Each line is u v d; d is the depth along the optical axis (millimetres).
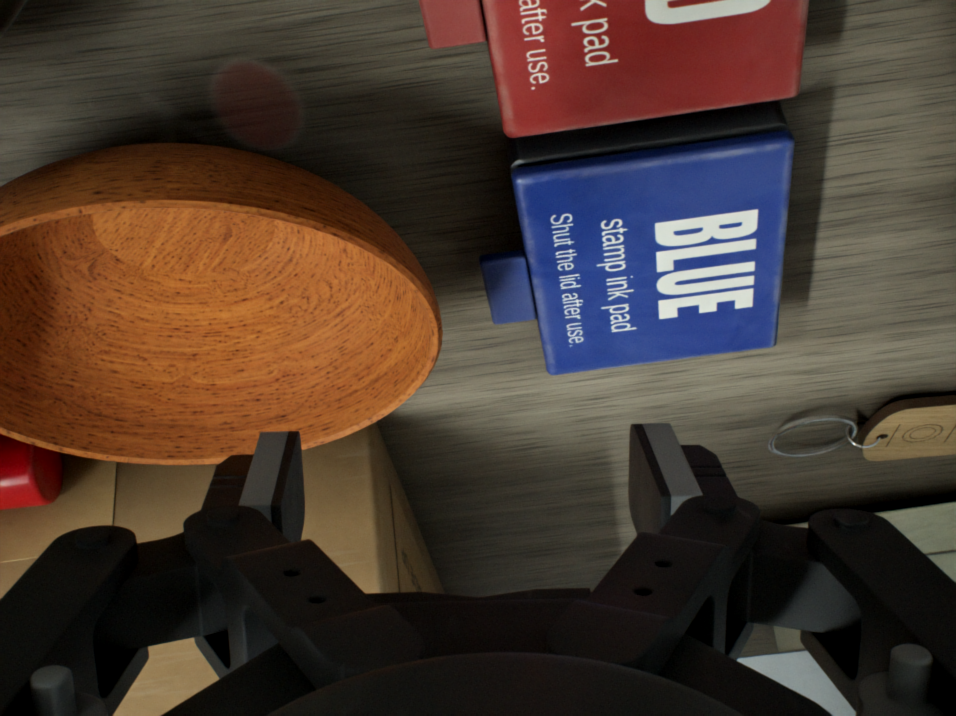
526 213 360
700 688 181
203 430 395
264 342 397
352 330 386
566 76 320
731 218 370
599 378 470
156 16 320
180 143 327
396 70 341
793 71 325
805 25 314
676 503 237
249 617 206
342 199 323
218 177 306
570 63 316
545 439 503
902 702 188
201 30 325
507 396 475
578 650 175
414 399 471
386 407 377
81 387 387
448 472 517
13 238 354
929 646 189
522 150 355
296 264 383
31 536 456
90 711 189
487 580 603
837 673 219
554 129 334
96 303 385
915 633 192
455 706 135
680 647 191
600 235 371
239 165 313
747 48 318
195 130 352
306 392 394
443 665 142
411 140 362
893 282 437
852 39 346
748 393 487
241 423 396
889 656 200
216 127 352
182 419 396
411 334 366
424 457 506
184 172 305
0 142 350
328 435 387
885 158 386
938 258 428
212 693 182
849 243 418
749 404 494
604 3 302
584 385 473
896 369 482
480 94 350
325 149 362
